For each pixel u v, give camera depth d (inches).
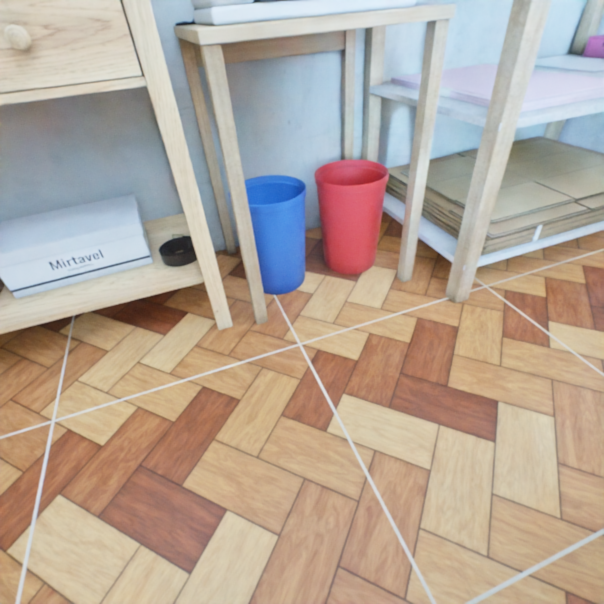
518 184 44.38
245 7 25.83
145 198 45.34
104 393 34.14
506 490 25.06
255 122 44.57
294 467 27.38
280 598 21.39
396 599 20.97
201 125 41.17
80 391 34.53
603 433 27.70
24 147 38.33
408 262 42.35
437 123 53.04
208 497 26.14
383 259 48.21
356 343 36.78
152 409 32.36
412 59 46.58
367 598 21.10
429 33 29.17
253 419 30.83
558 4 48.92
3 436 31.31
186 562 23.14
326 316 40.27
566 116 30.48
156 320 41.81
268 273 41.62
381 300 41.72
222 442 29.39
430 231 42.86
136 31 23.24
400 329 37.88
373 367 34.24
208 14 26.43
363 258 44.59
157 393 33.69
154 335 39.87
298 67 42.69
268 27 24.49
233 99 42.33
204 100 39.87
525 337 35.79
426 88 31.18
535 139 57.95
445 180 46.97
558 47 52.59
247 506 25.48
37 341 40.47
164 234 42.93
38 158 39.28
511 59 26.43
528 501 24.43
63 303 33.69
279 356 36.16
